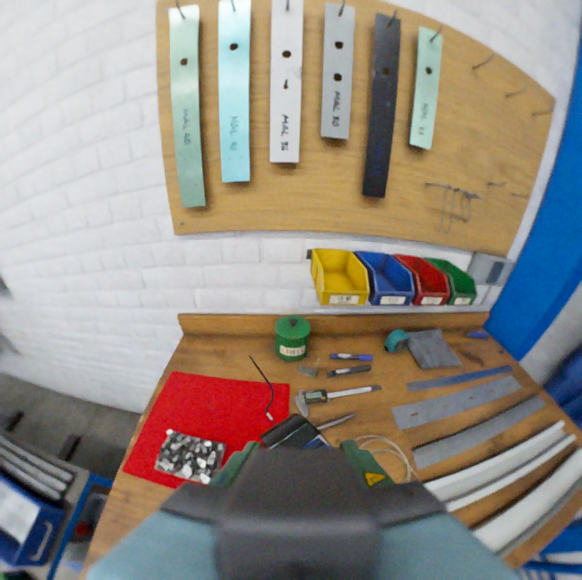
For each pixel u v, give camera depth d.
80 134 0.275
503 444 0.267
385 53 0.203
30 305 0.561
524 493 0.169
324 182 0.391
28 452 0.336
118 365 0.790
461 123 0.279
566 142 0.216
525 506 0.149
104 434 0.927
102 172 0.343
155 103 0.273
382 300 0.398
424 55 0.192
